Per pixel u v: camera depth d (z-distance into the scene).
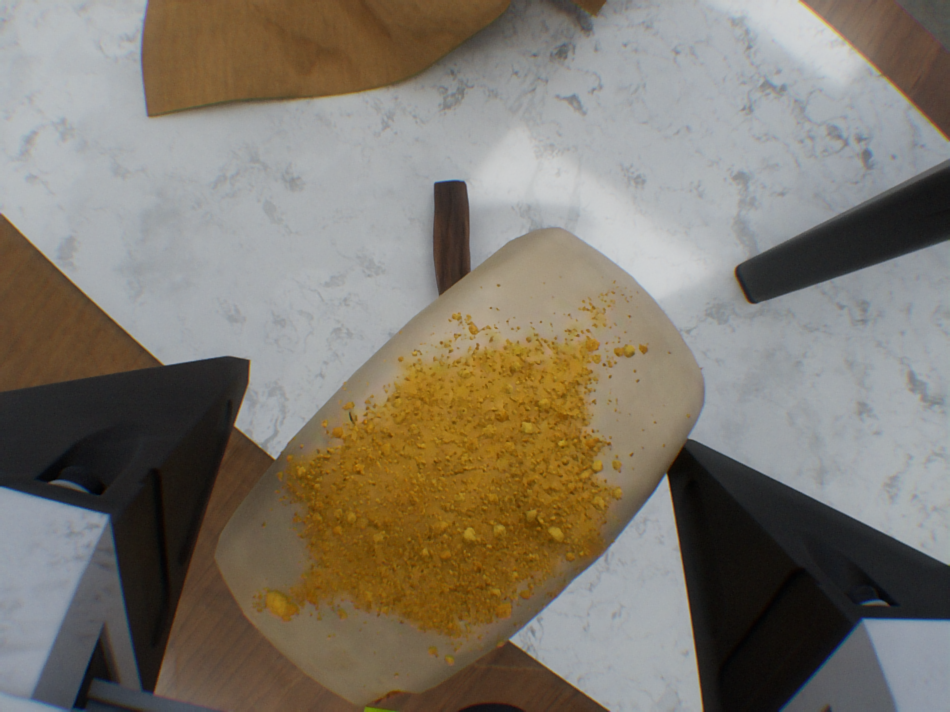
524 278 0.122
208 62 0.269
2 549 0.056
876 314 0.288
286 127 0.279
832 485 0.282
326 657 0.123
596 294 0.126
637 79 0.288
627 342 0.122
